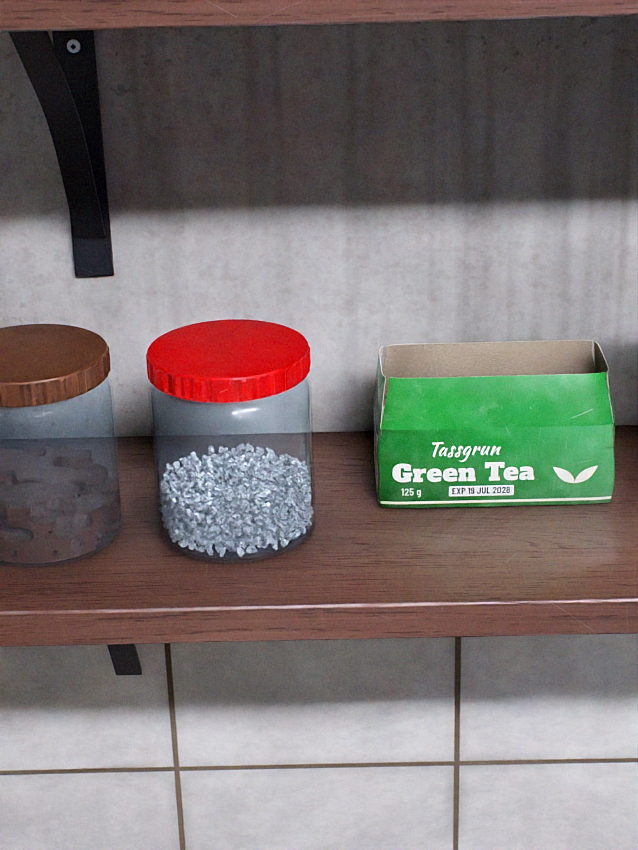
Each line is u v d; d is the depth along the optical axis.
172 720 1.100
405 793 1.125
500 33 0.913
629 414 1.013
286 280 0.975
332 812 1.132
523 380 0.884
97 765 1.116
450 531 0.885
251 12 0.690
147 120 0.934
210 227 0.961
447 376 0.944
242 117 0.933
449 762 1.114
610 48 0.916
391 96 0.928
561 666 1.081
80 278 0.975
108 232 0.958
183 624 0.820
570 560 0.852
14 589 0.839
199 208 0.956
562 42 0.915
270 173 0.947
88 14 0.691
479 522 0.894
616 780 1.120
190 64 0.920
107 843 1.144
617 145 0.940
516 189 0.951
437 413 0.888
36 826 1.138
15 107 0.931
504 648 1.075
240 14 0.691
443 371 0.942
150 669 1.082
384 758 1.113
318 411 1.012
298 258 0.970
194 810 1.132
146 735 1.105
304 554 0.865
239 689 1.089
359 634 0.822
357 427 1.017
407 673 1.083
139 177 0.948
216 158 0.944
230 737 1.106
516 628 0.821
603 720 1.099
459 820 1.135
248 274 0.974
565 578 0.834
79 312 0.984
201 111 0.932
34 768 1.117
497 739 1.106
